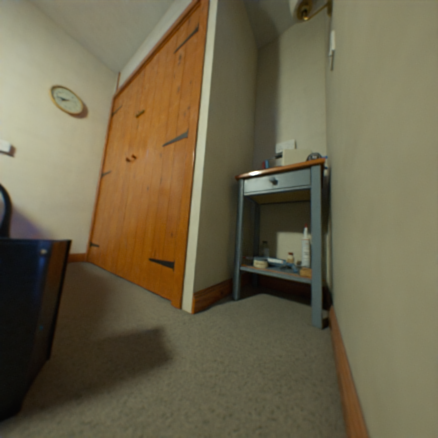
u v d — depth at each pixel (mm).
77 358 419
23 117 1311
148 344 491
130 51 1664
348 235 353
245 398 346
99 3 1327
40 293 312
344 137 393
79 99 1590
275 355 484
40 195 1389
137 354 448
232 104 1078
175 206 886
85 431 270
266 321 685
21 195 1299
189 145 860
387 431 162
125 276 1110
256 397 350
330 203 797
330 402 351
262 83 1482
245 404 333
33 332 304
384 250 166
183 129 944
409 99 120
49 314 379
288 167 805
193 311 701
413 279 116
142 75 1444
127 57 1723
